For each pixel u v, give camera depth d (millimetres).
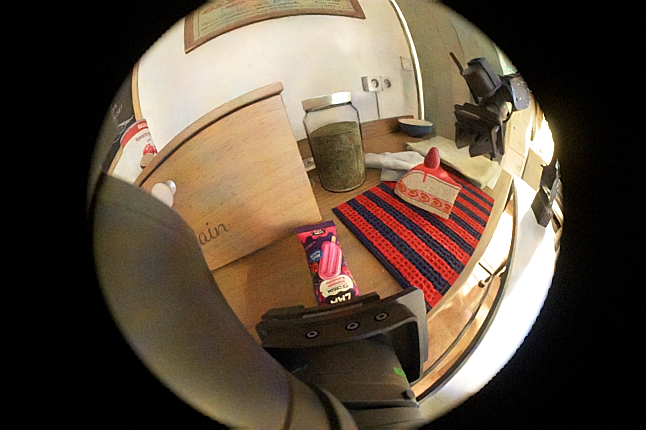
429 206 197
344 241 211
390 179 285
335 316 68
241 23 117
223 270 212
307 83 358
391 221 212
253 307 157
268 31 189
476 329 356
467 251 134
